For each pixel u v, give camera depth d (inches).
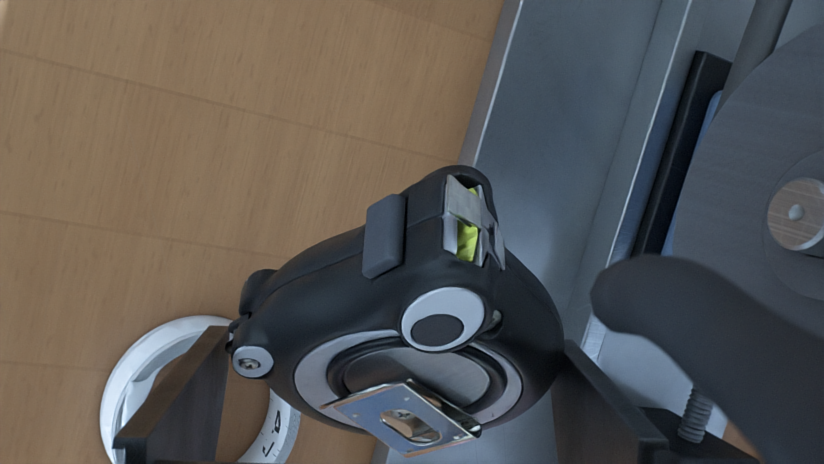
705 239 12.10
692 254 12.22
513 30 12.57
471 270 6.50
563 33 12.98
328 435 13.22
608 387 7.02
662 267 2.33
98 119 10.60
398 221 6.84
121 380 11.09
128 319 11.36
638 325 2.35
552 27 12.86
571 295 14.22
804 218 9.79
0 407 10.87
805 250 9.84
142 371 10.93
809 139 11.11
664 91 13.41
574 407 7.64
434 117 12.76
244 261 11.92
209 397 7.57
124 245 11.11
